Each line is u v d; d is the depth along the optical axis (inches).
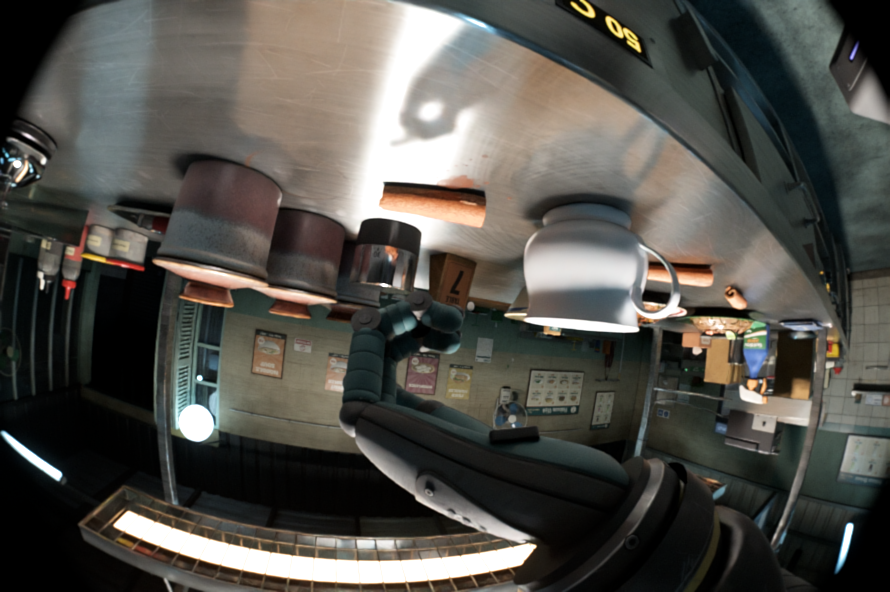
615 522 1.99
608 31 4.76
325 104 5.03
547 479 2.51
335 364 124.21
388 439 3.28
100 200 10.33
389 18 3.08
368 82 4.43
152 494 75.83
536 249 8.29
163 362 20.71
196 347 104.51
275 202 9.14
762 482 82.47
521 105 4.66
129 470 77.78
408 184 8.50
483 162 6.82
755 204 5.65
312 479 116.47
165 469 19.18
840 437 52.23
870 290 50.49
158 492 80.06
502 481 2.69
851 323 59.07
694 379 134.07
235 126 5.57
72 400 68.25
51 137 3.61
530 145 5.83
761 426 23.36
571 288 7.46
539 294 8.28
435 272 16.27
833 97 16.62
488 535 18.97
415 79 4.33
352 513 120.19
